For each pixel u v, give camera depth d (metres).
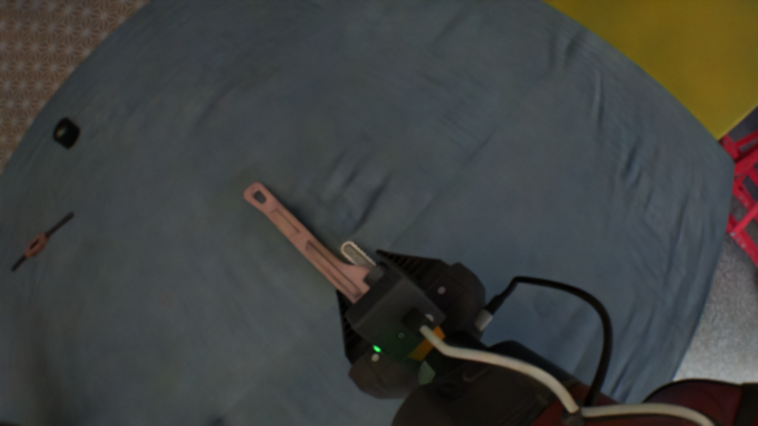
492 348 0.163
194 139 0.415
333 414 0.290
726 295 0.960
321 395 0.298
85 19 0.458
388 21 0.491
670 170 0.385
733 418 0.084
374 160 0.395
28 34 0.326
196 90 0.450
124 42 0.525
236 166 0.397
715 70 0.479
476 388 0.140
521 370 0.106
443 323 0.210
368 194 0.379
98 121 0.443
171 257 0.353
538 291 0.333
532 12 0.506
